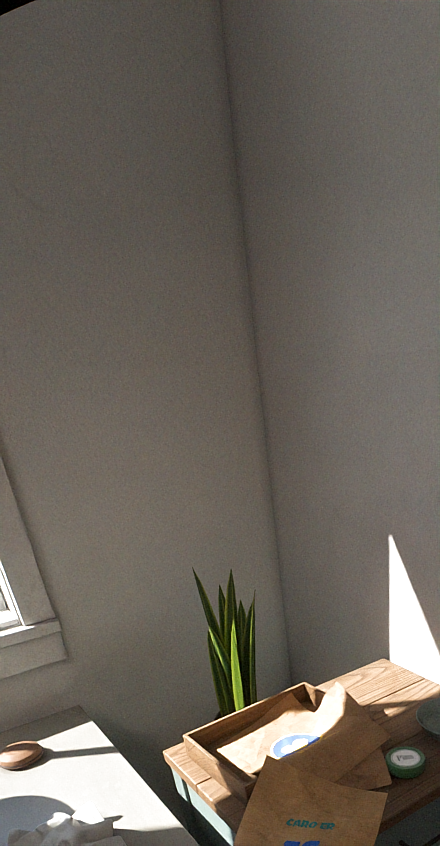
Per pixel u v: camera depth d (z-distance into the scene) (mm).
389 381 992
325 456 1200
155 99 966
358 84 827
